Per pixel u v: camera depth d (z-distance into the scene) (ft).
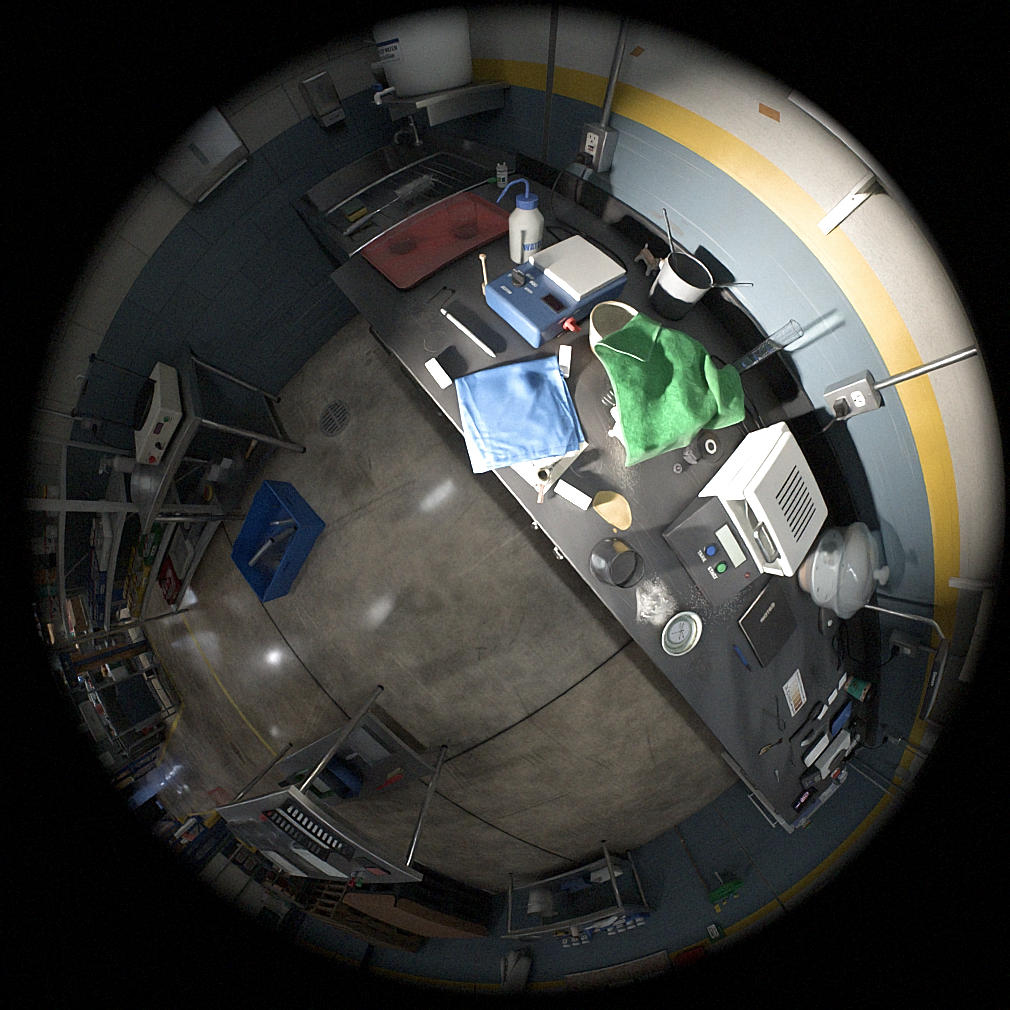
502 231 1.592
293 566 4.193
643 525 1.593
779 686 1.533
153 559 2.802
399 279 1.652
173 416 1.801
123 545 2.477
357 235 1.717
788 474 1.111
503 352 1.633
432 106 0.802
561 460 1.605
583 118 0.870
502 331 1.639
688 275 1.417
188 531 3.807
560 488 1.560
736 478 1.316
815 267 0.715
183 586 3.974
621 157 1.053
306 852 1.412
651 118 0.627
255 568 4.195
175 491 2.925
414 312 1.649
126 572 2.727
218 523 4.098
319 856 1.261
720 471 1.528
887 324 0.496
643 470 1.604
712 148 0.591
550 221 1.683
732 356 1.635
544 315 1.409
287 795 1.485
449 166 1.759
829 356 1.015
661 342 1.322
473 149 1.656
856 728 1.451
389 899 2.435
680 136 0.644
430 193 1.735
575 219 1.685
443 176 1.749
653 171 1.014
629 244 1.674
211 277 1.761
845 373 0.964
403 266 1.658
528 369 1.598
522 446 1.594
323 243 2.549
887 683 1.122
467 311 1.646
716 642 1.560
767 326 1.335
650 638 1.566
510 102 0.940
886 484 0.968
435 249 1.663
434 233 1.671
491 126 1.290
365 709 3.648
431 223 1.678
